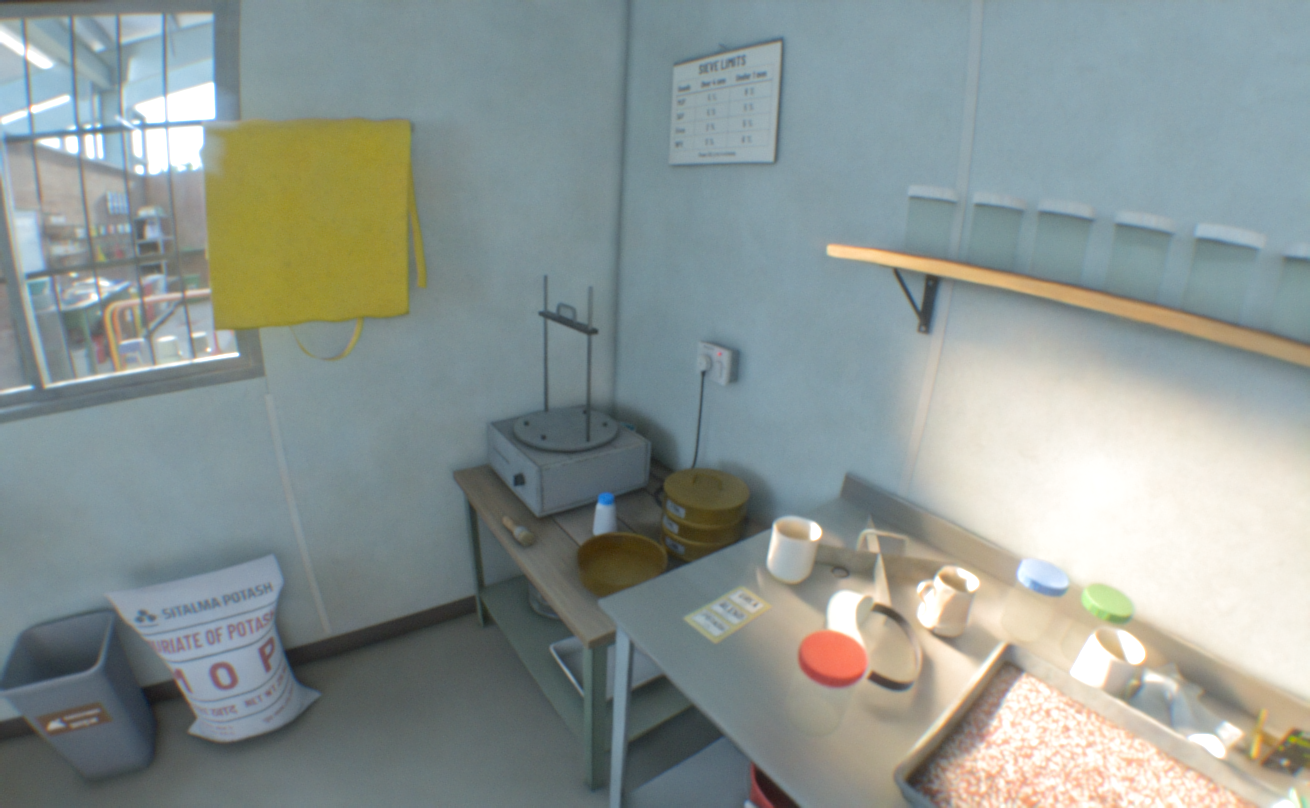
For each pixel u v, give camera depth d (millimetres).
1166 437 645
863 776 553
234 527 1350
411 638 1778
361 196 1173
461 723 1468
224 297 1066
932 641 766
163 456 1182
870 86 951
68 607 1099
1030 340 813
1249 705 534
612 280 1820
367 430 1508
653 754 1414
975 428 928
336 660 1633
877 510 1128
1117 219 575
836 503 1182
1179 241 583
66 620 1071
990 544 917
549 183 1575
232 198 1005
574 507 1479
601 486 1507
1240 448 553
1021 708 607
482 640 1807
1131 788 465
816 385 1234
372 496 1579
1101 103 624
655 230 1615
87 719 969
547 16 1373
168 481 1206
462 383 1637
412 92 1260
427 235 1426
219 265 1038
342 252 1193
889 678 651
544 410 1683
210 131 925
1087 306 564
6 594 984
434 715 1483
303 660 1589
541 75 1435
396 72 1217
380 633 1734
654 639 781
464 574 1866
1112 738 536
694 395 1608
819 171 1104
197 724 1250
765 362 1354
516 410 1777
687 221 1491
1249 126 466
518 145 1478
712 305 1475
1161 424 650
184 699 1355
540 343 1746
